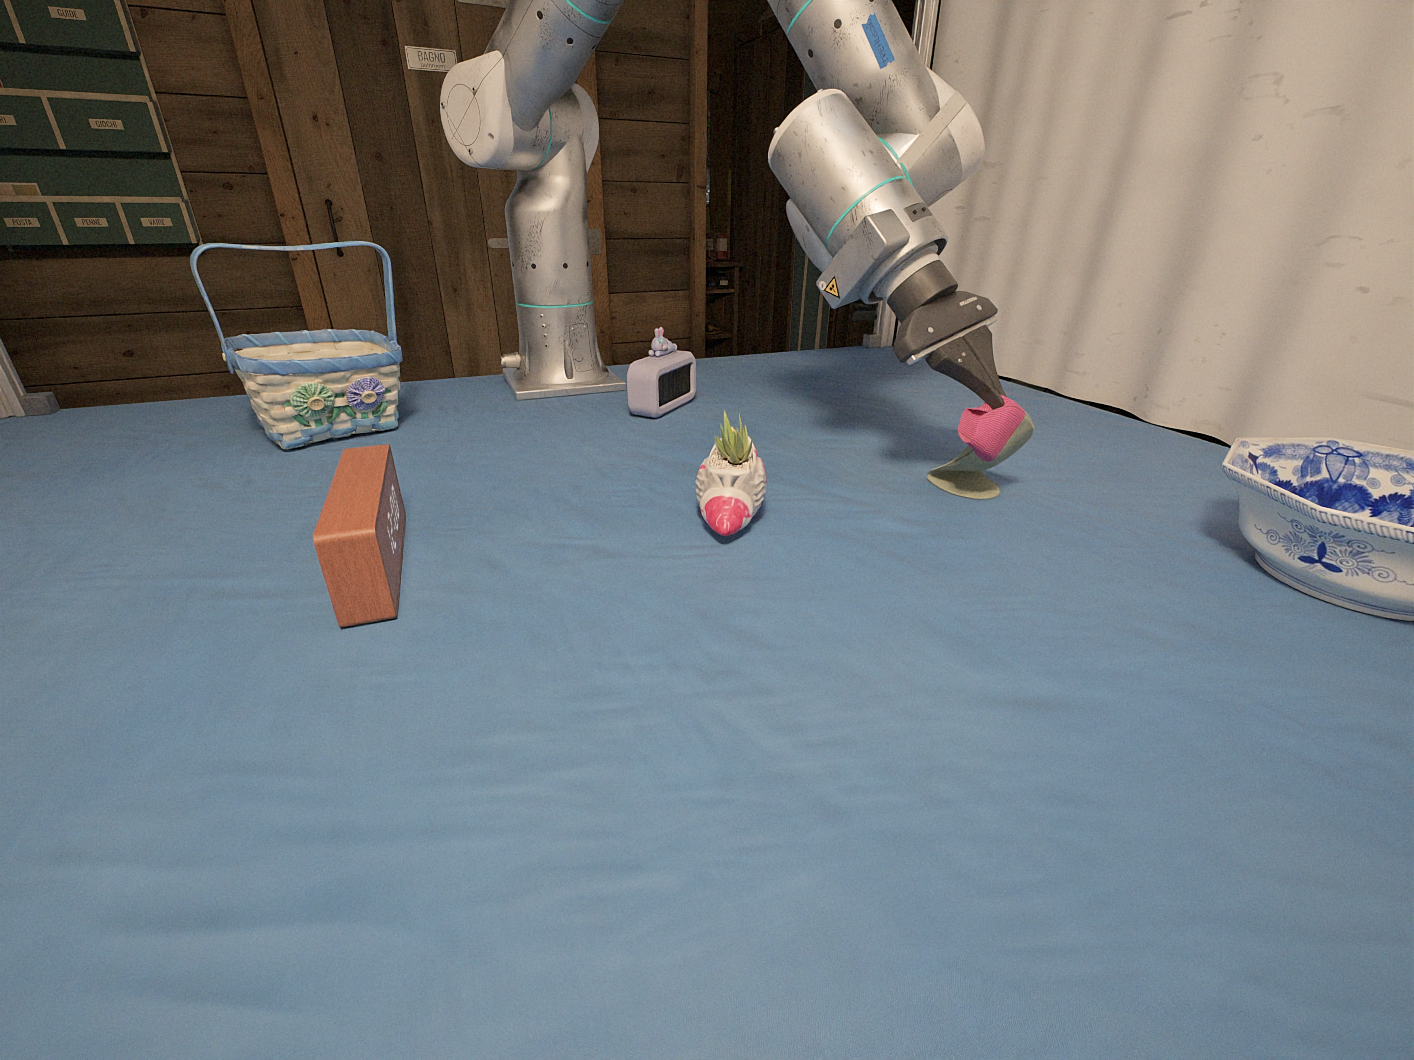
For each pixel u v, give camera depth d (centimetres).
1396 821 32.7
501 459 77.7
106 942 26.9
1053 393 257.9
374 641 45.4
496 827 32.0
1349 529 45.6
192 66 185.4
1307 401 76.1
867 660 43.9
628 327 268.0
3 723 38.0
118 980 25.6
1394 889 29.4
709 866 30.2
